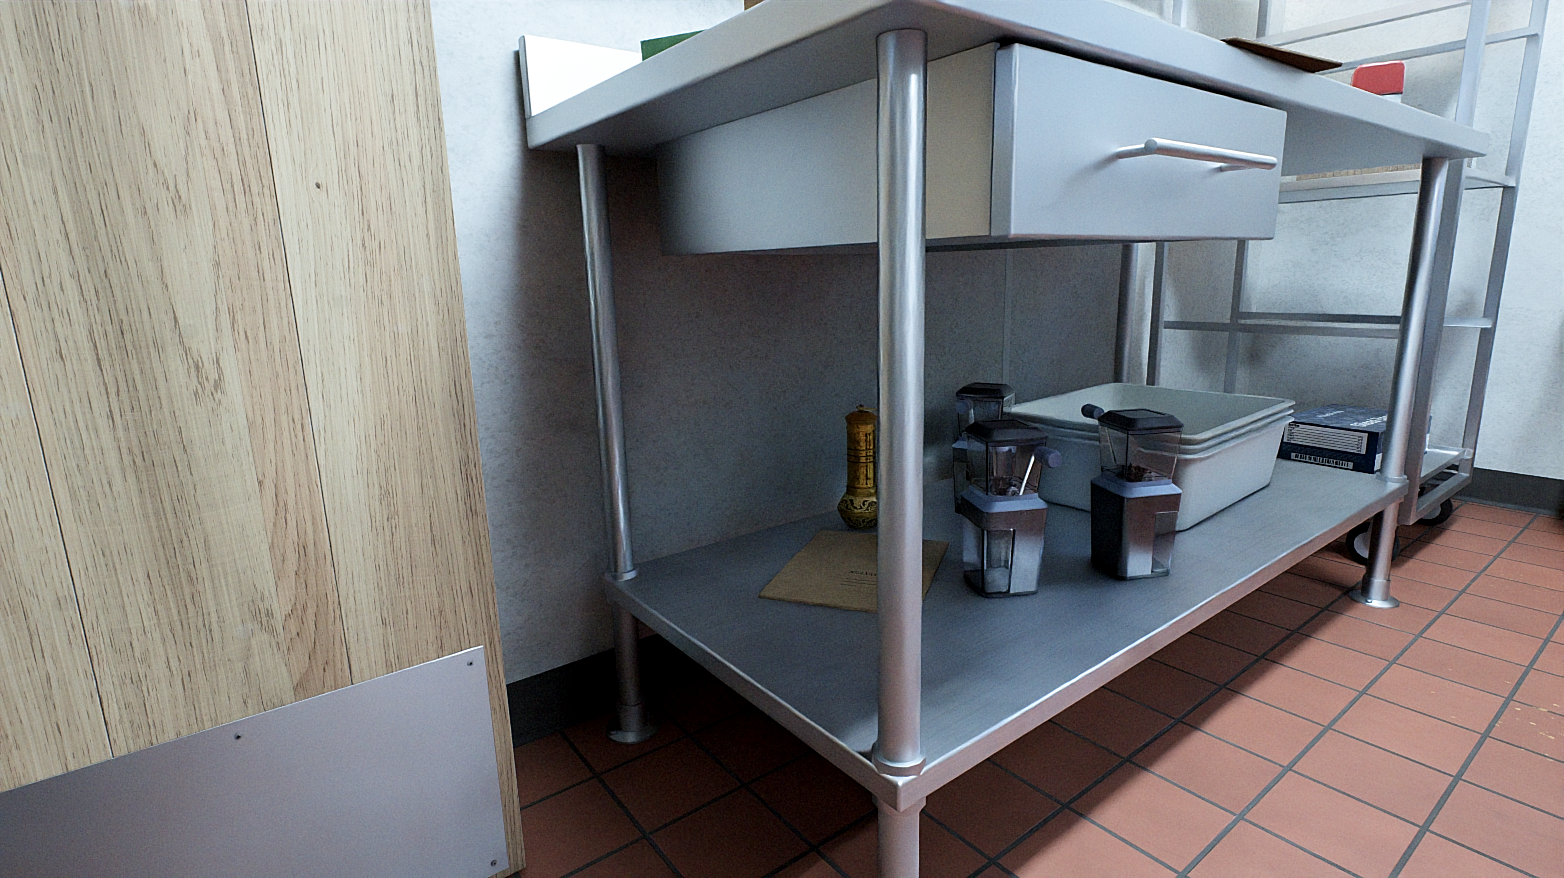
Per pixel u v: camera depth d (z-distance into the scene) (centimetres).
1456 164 149.3
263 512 69.0
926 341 157.9
